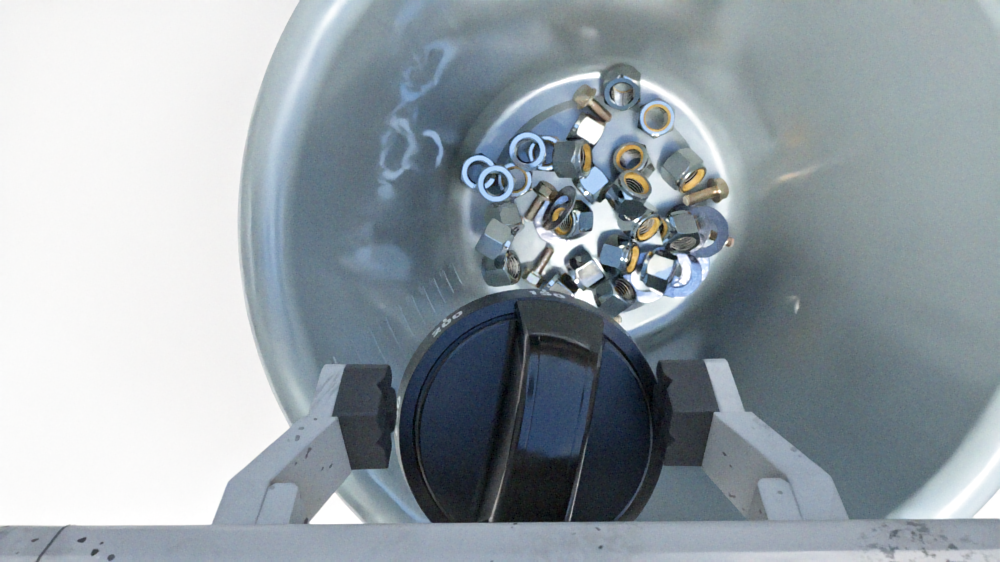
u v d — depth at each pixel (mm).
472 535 113
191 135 505
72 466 548
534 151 475
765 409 349
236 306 522
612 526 114
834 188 363
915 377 279
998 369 242
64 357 535
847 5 275
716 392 147
